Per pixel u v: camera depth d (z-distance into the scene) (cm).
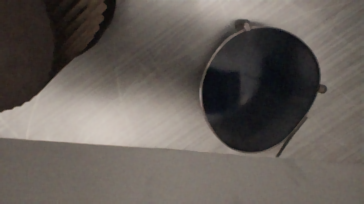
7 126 15.7
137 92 15.8
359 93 17.0
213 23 15.3
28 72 9.3
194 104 16.3
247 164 5.4
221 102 15.0
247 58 14.8
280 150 16.0
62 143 6.0
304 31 15.9
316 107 16.9
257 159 5.6
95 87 15.6
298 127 15.9
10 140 6.0
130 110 16.0
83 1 9.6
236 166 5.2
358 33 16.1
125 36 15.1
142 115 16.2
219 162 5.4
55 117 15.8
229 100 15.0
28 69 9.2
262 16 15.5
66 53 9.7
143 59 15.5
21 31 8.6
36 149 5.5
